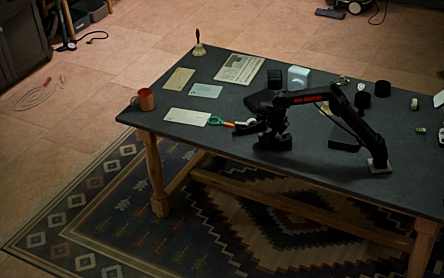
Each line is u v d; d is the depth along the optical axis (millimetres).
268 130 2835
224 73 3247
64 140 4140
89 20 5467
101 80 4738
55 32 4949
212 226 3407
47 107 4477
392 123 2822
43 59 4992
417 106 2919
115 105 4447
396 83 4466
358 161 2620
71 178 3817
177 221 3454
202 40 5164
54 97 4581
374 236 3127
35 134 4215
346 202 3498
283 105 2510
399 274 3063
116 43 5209
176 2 5797
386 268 3099
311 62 4774
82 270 3204
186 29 5342
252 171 3763
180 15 5569
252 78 3197
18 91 4678
